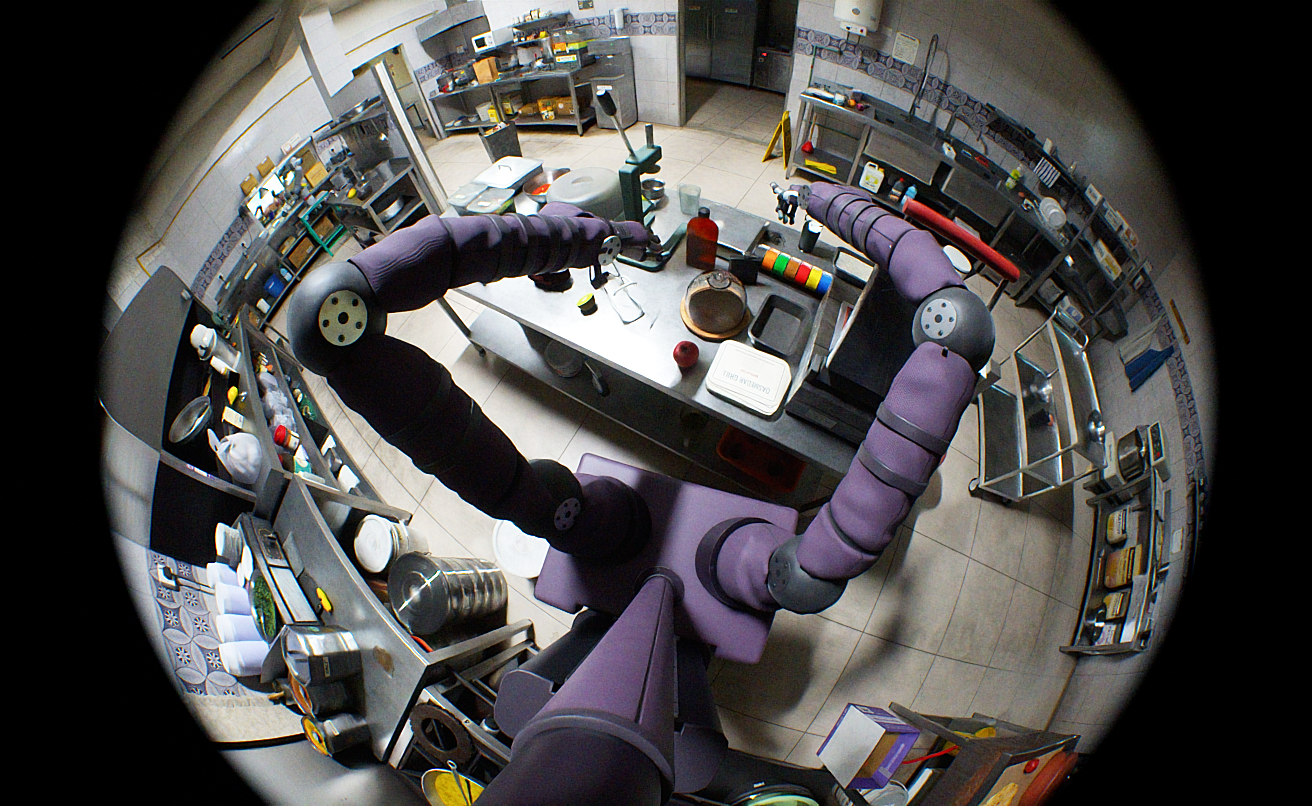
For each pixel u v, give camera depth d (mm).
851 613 1287
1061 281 1665
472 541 1518
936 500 1472
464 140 3800
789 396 774
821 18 1447
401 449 266
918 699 990
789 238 1080
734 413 818
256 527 590
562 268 407
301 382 1914
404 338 2107
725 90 4078
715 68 3886
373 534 1200
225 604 293
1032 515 1309
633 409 1551
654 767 59
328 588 656
